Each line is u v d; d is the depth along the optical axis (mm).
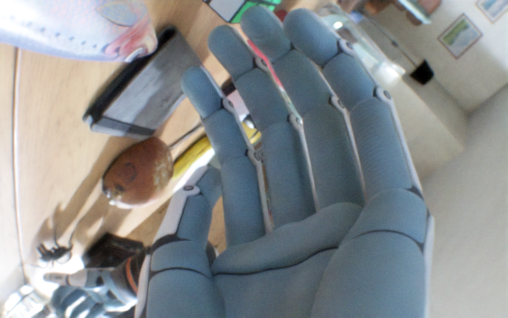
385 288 66
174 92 373
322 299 73
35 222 351
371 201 95
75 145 305
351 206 106
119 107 291
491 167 3316
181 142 615
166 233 126
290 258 103
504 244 2302
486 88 4694
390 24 5026
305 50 121
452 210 3416
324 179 121
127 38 172
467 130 4620
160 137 514
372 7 4013
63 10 124
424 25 4767
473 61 4624
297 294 88
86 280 453
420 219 85
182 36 289
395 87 4376
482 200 3036
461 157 4168
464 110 5035
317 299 76
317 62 123
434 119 4296
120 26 159
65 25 133
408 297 64
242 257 115
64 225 445
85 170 370
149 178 435
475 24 4359
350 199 113
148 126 390
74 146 305
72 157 318
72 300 486
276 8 461
